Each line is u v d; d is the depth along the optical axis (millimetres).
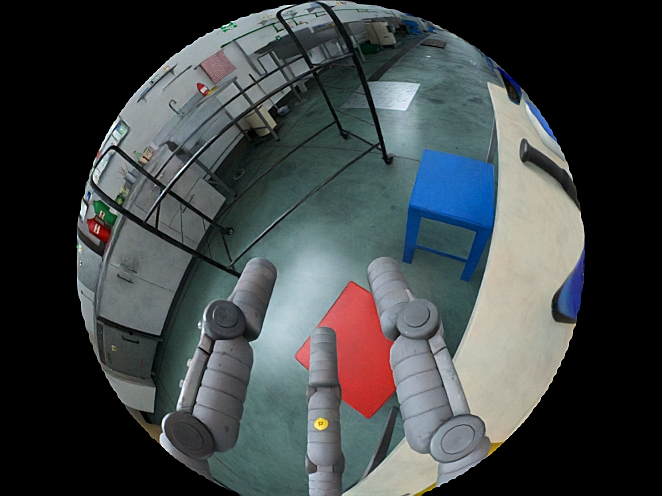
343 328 567
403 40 2646
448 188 605
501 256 224
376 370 491
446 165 638
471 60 1661
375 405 452
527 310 183
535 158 208
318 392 92
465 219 552
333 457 62
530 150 208
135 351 1143
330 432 73
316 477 56
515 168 251
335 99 1912
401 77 1755
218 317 59
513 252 217
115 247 911
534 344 160
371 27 1987
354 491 153
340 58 613
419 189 642
